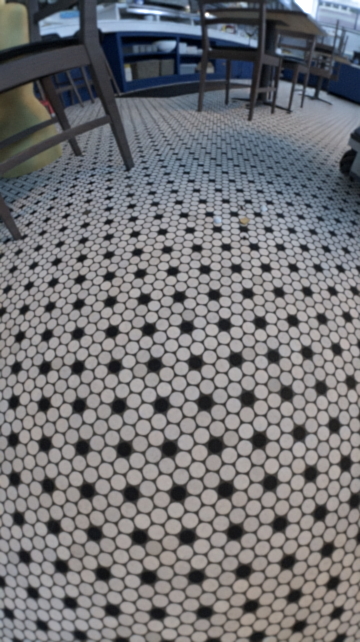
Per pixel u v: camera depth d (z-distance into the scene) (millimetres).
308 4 2157
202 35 735
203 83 1000
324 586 167
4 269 484
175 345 368
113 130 557
